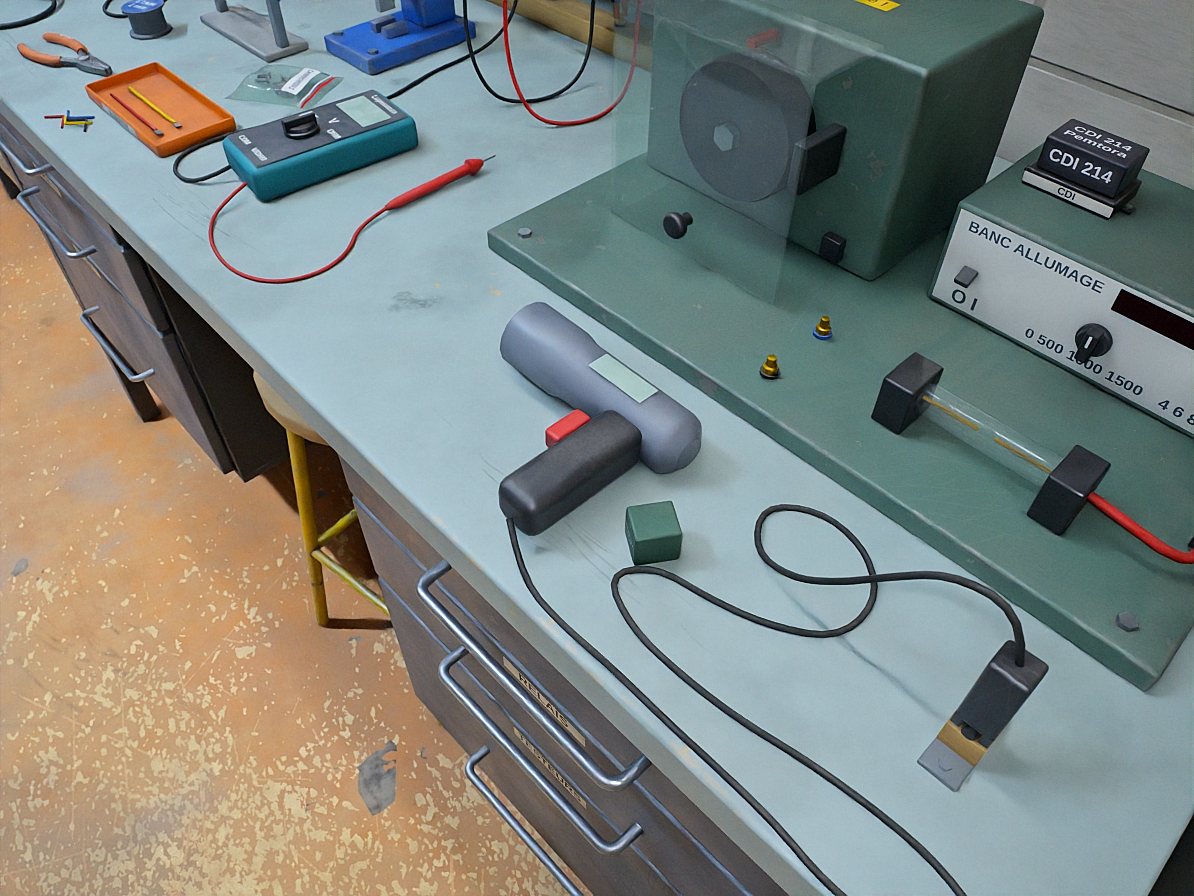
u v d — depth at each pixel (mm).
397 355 688
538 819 969
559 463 555
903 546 565
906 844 438
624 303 702
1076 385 640
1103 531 549
